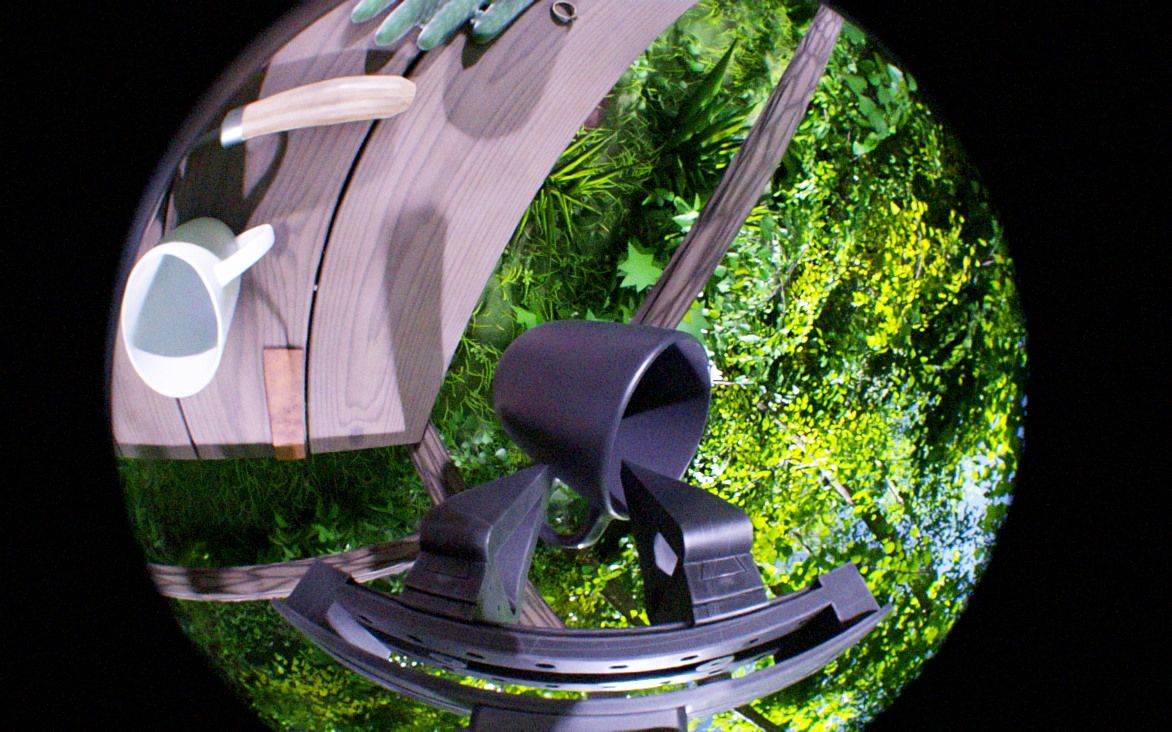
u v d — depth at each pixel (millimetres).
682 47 665
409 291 232
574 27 118
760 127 169
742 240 737
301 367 193
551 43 127
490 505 80
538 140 200
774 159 178
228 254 75
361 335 225
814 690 2187
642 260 883
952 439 2292
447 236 220
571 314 1361
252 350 148
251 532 870
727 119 808
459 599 52
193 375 71
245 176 71
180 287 62
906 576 560
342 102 76
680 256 238
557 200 1035
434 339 285
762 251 755
